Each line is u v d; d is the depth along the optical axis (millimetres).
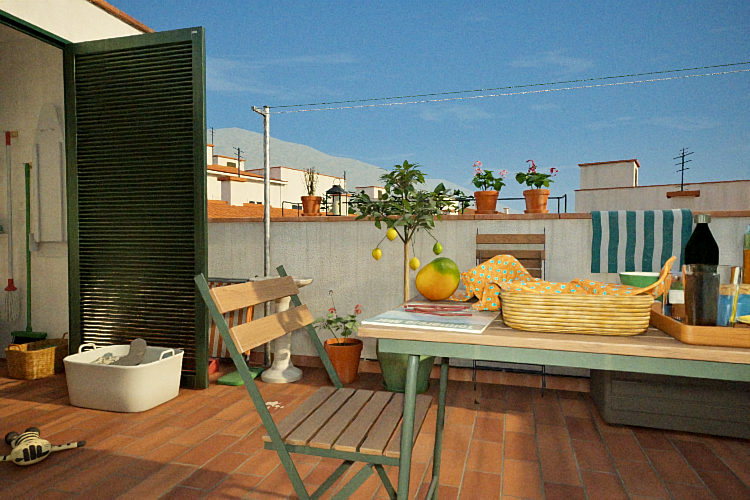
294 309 1295
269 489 1624
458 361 2915
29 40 3269
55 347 2990
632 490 1636
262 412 984
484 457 1869
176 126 2694
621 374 2160
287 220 3211
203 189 2642
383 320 823
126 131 2777
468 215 2849
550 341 688
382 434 1014
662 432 2136
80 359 2567
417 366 836
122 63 2776
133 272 2821
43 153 3196
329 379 2856
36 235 3217
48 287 3293
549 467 1792
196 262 2670
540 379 2764
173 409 2390
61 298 3262
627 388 2154
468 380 2888
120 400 2330
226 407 2418
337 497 955
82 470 1764
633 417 2154
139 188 2767
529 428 2163
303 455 1879
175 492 1607
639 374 2138
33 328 3346
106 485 1655
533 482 1680
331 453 971
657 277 1058
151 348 2718
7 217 3385
